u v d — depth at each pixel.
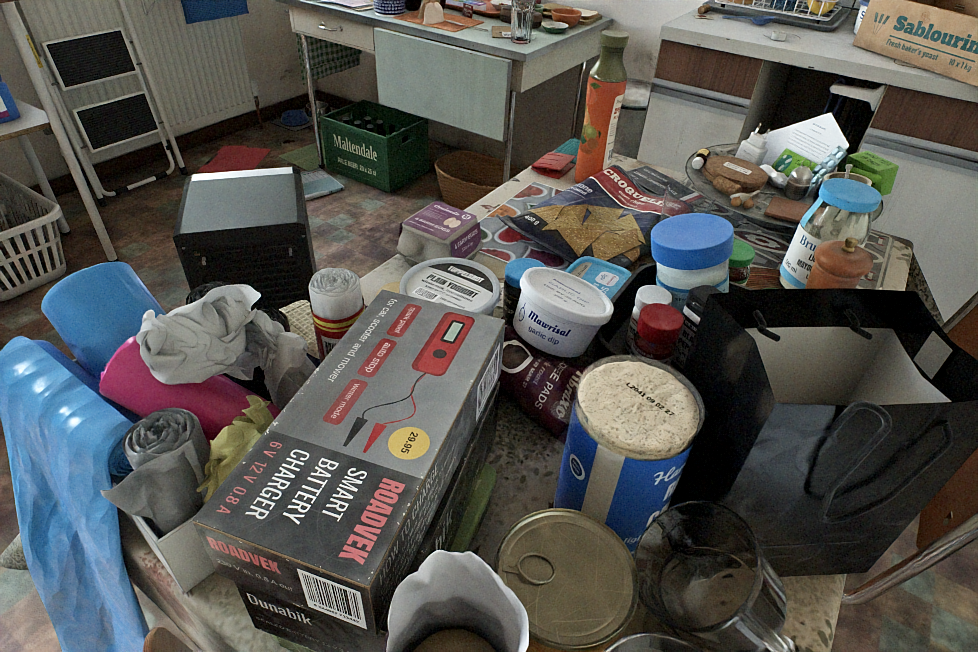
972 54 1.365
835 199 0.775
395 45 2.150
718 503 0.462
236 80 2.908
